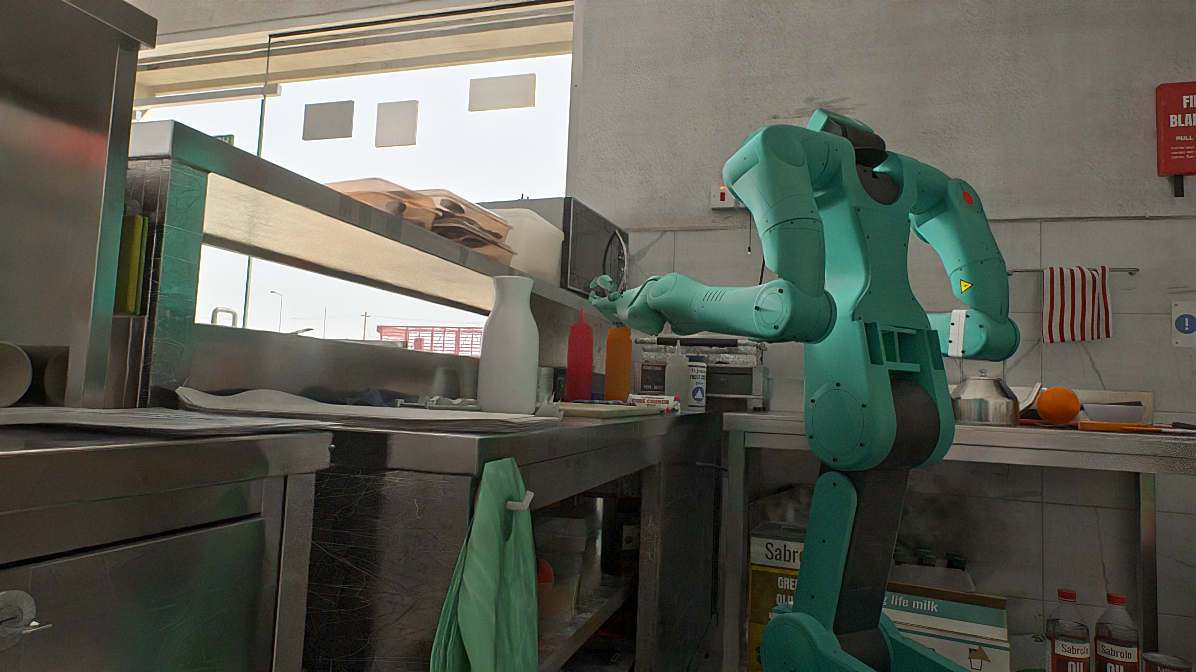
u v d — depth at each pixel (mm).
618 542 1793
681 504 1819
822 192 1255
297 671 655
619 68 2855
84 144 799
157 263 833
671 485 1689
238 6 3467
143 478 488
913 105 2516
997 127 2430
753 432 1895
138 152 852
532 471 842
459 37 3535
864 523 1196
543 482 877
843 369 1181
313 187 1075
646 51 2828
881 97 2550
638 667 1538
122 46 773
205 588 545
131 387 825
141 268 824
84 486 449
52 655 436
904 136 2515
